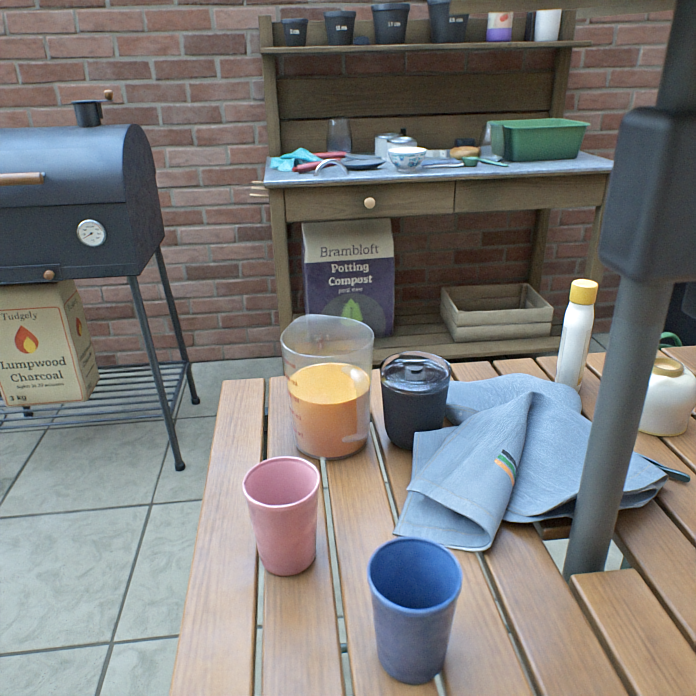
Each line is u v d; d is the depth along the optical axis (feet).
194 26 6.423
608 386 1.583
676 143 1.219
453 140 7.165
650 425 2.418
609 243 1.444
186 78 6.643
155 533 5.253
